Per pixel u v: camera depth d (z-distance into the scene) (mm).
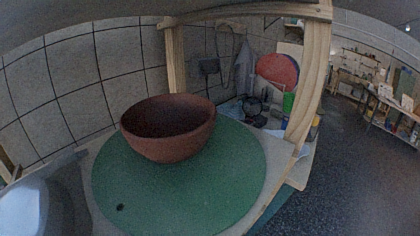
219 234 116
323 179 1087
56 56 210
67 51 231
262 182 165
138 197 145
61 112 268
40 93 201
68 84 265
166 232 110
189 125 252
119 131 269
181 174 182
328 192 937
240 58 767
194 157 211
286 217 843
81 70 283
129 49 371
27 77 155
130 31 348
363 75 2754
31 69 159
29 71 155
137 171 181
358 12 1971
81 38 248
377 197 604
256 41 916
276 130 539
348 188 886
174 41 396
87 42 266
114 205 129
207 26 559
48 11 59
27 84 160
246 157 208
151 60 443
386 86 1275
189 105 252
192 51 556
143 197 146
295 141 243
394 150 1014
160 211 132
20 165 142
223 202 144
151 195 150
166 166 193
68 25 134
